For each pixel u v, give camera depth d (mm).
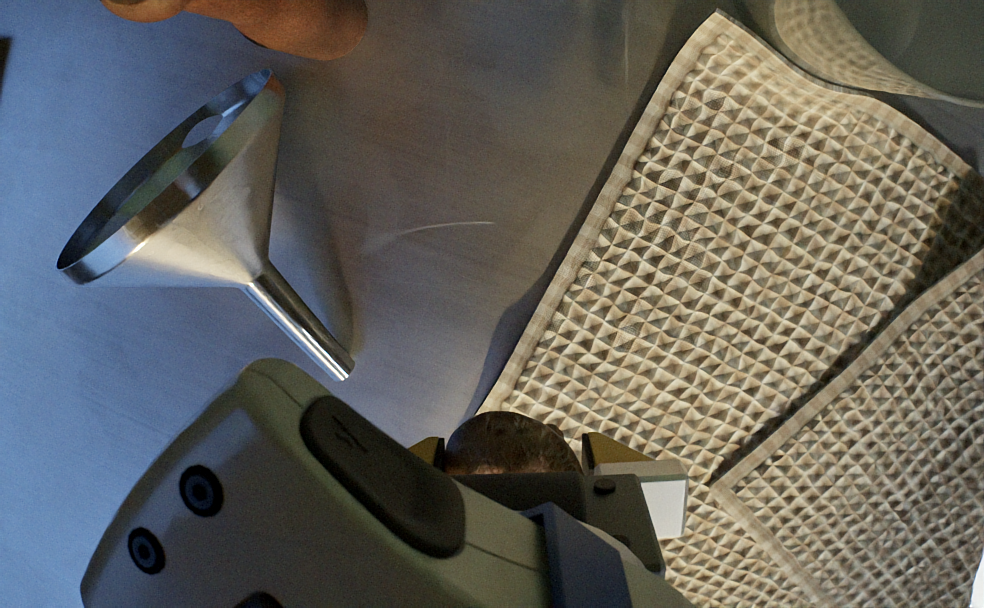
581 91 264
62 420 321
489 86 267
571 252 276
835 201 261
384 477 115
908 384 272
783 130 257
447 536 109
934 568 285
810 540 292
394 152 276
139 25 273
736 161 262
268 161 229
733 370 280
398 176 278
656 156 265
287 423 107
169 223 200
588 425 291
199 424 109
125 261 202
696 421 286
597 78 262
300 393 117
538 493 177
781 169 261
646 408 287
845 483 284
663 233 271
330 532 102
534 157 272
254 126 212
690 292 275
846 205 261
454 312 288
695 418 286
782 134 257
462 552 110
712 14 231
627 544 169
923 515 282
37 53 280
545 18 259
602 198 270
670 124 261
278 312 267
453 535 110
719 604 306
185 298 298
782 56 232
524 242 279
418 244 283
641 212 270
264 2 184
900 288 266
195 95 278
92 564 117
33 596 354
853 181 258
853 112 247
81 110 284
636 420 289
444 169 276
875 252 264
